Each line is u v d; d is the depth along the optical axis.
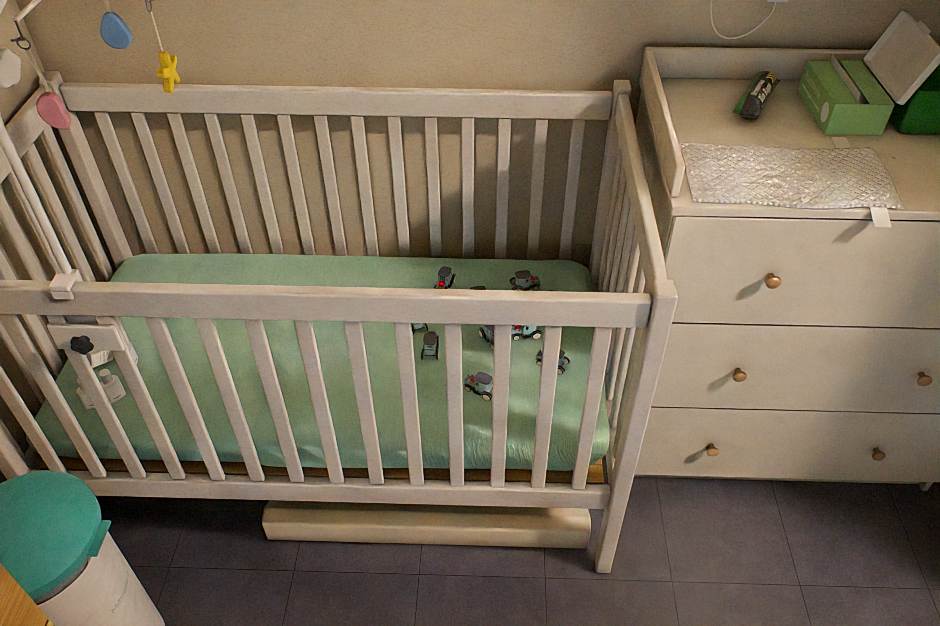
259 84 1.857
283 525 1.909
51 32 1.782
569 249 2.092
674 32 1.739
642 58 1.783
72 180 1.890
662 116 1.536
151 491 1.729
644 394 1.432
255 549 1.949
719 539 1.969
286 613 1.832
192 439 1.664
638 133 1.836
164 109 1.827
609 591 1.871
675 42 1.755
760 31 1.731
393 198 2.077
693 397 1.806
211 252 2.137
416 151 1.974
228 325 1.883
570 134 1.926
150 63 1.828
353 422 1.678
